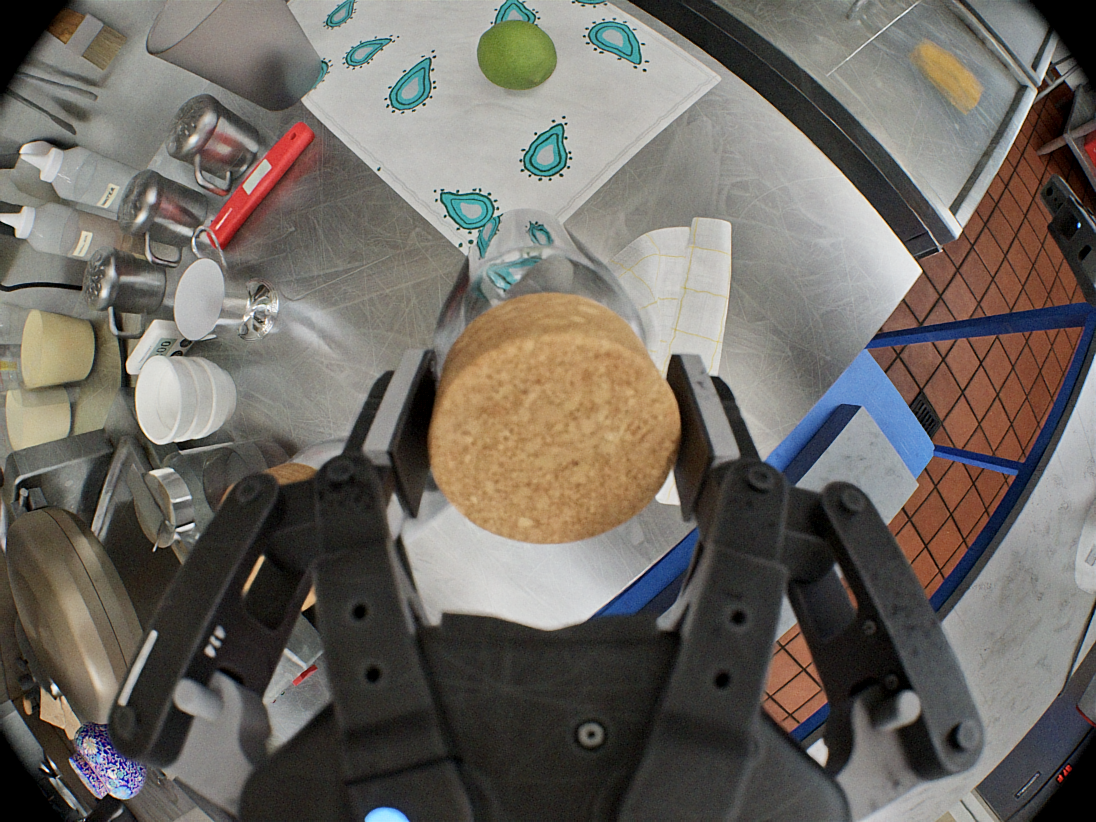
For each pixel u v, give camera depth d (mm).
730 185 320
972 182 278
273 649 68
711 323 320
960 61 270
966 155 283
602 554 350
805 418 983
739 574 56
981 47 259
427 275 349
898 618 53
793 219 317
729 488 74
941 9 264
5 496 223
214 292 328
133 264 328
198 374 318
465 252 344
